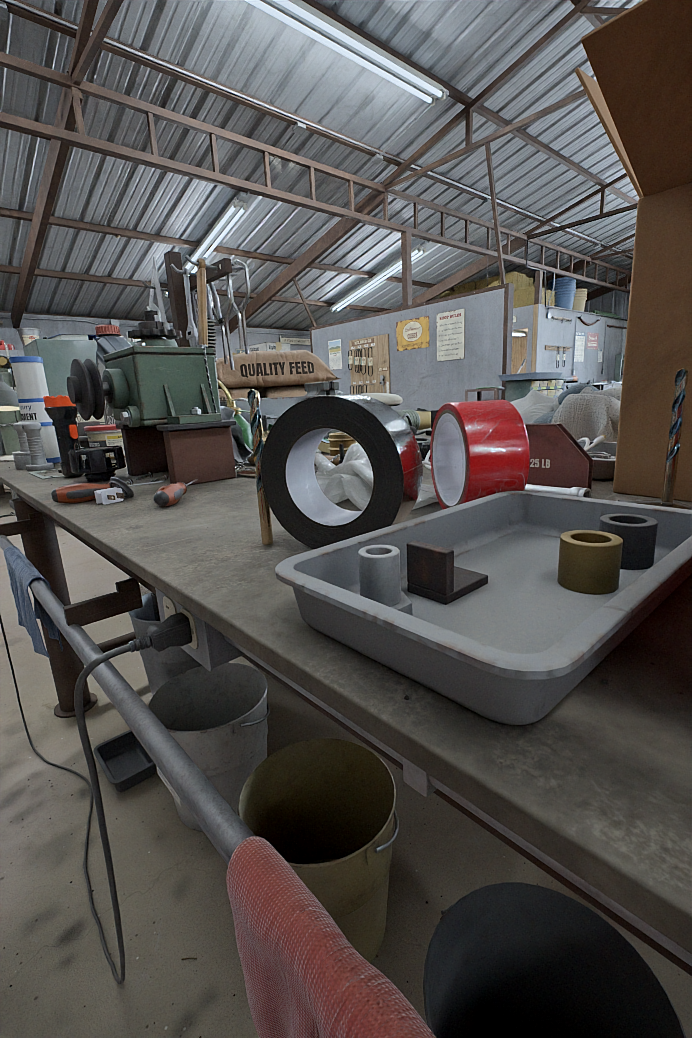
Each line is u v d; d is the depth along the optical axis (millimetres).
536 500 407
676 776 154
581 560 278
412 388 6912
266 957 268
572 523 386
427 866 964
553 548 363
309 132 5191
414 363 6795
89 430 1161
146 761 1281
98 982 797
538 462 601
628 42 361
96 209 5630
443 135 5432
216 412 797
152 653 1411
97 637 2003
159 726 415
